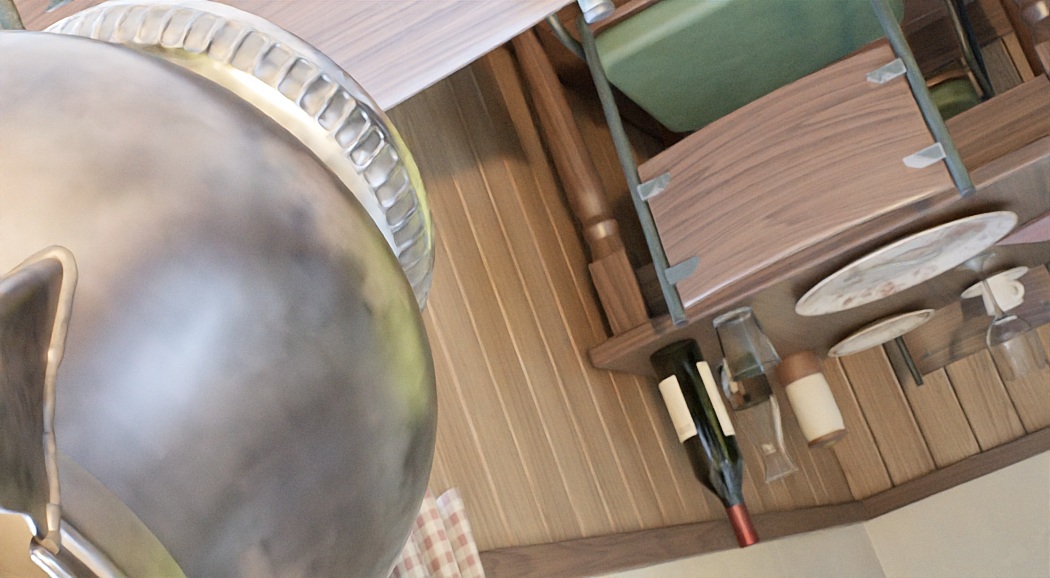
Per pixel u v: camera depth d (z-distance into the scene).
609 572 1.783
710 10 1.697
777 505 2.701
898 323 2.489
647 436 2.199
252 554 0.123
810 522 2.777
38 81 0.128
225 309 0.123
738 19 1.745
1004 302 2.364
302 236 0.131
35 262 0.114
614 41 1.731
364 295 0.135
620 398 2.166
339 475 0.131
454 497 1.396
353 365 0.132
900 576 3.242
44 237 0.118
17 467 0.097
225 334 0.122
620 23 1.735
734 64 1.880
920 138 1.460
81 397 0.113
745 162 1.531
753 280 1.877
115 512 0.111
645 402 2.264
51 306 0.113
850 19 1.875
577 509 1.831
